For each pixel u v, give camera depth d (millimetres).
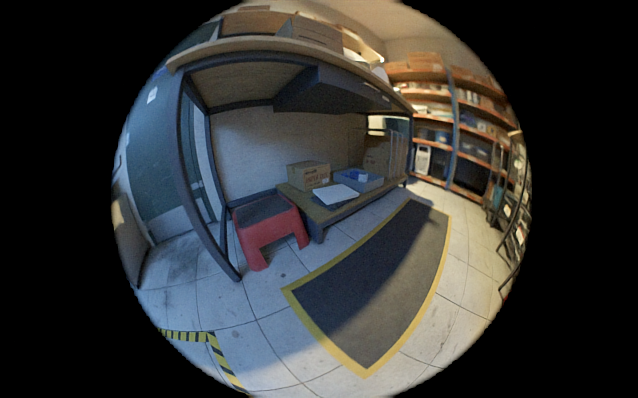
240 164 816
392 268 464
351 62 309
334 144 1279
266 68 302
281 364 124
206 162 640
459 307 148
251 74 313
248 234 434
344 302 359
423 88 900
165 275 232
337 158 1371
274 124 859
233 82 320
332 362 145
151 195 329
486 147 590
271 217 502
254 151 849
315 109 814
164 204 446
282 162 1024
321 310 335
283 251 605
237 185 853
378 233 685
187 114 393
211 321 190
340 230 744
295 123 956
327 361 150
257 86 452
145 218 278
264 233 478
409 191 1194
